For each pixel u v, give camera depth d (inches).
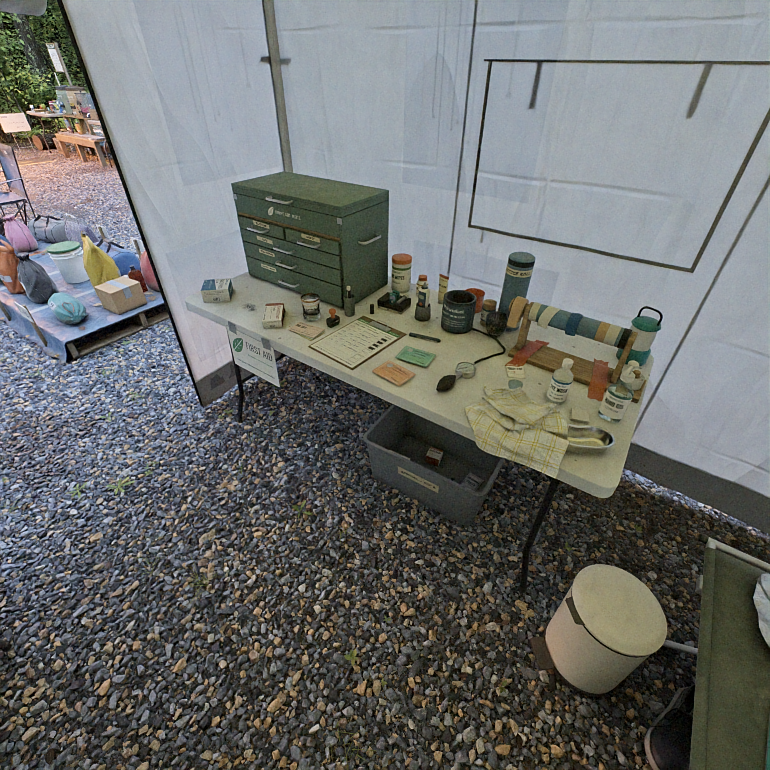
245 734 48.08
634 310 64.11
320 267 67.32
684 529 69.94
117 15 55.58
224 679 52.47
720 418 64.47
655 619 44.64
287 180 72.15
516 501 74.56
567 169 59.63
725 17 43.71
